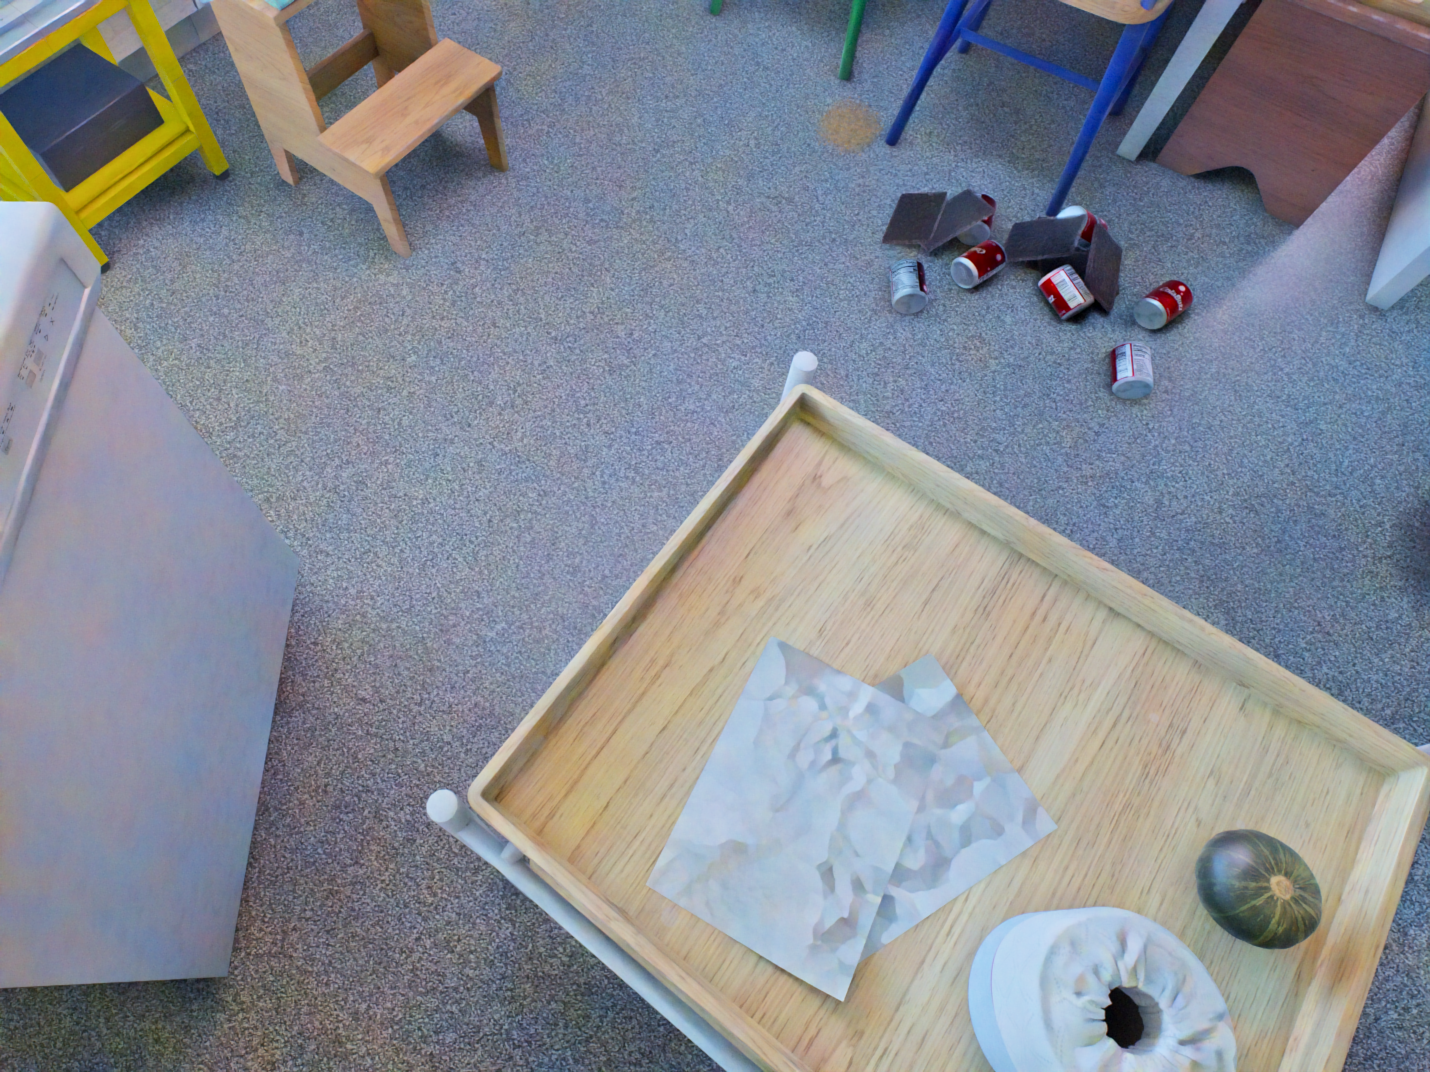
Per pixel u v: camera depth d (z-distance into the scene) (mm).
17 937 796
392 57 1960
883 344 1788
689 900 637
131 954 983
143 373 1009
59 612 856
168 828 1065
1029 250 1839
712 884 641
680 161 2024
